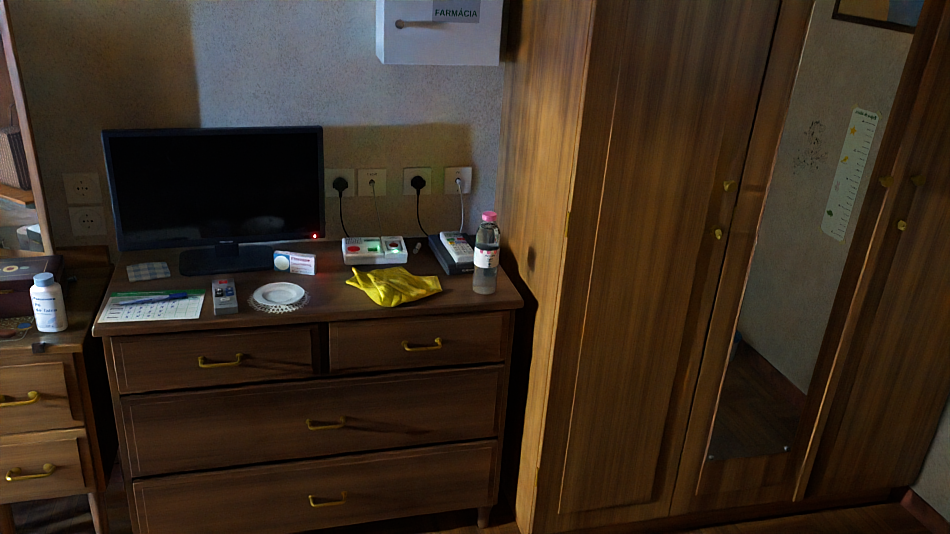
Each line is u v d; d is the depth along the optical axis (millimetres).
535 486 2030
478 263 1897
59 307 1707
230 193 1926
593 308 1825
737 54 1636
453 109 2127
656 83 1618
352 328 1833
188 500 1925
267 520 2013
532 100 1904
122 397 1776
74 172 1954
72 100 1883
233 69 1943
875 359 2132
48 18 1799
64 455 1801
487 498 2176
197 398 1814
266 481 1959
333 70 2003
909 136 1832
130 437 1814
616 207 1722
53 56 1834
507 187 2143
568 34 1658
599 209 1718
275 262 1974
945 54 1770
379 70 2032
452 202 2245
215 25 1890
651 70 1603
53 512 2234
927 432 2323
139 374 1748
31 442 1771
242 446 1897
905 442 2313
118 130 1793
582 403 1941
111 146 1794
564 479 2037
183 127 1972
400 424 1988
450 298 1901
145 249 1920
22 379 1698
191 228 1933
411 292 1882
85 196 1977
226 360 1787
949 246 2020
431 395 1974
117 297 1803
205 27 1886
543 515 2080
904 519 2421
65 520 2208
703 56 1619
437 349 1919
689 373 1993
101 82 1882
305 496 2010
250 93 1977
